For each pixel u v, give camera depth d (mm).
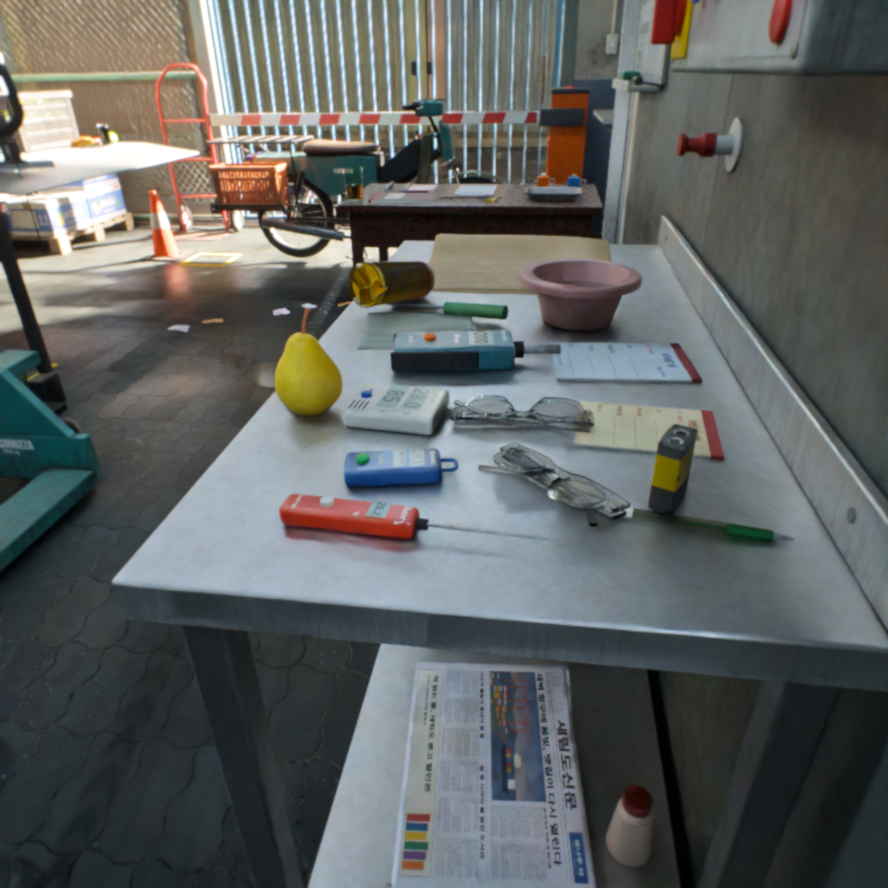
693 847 938
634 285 910
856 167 559
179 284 4316
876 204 522
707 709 907
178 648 1578
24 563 1862
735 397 754
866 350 525
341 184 4403
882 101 521
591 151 5153
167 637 1609
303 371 688
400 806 986
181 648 1577
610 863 919
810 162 658
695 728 963
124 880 1125
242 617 495
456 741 1080
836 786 533
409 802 991
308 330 3509
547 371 827
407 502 581
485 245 1340
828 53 353
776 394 664
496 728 1100
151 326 3603
